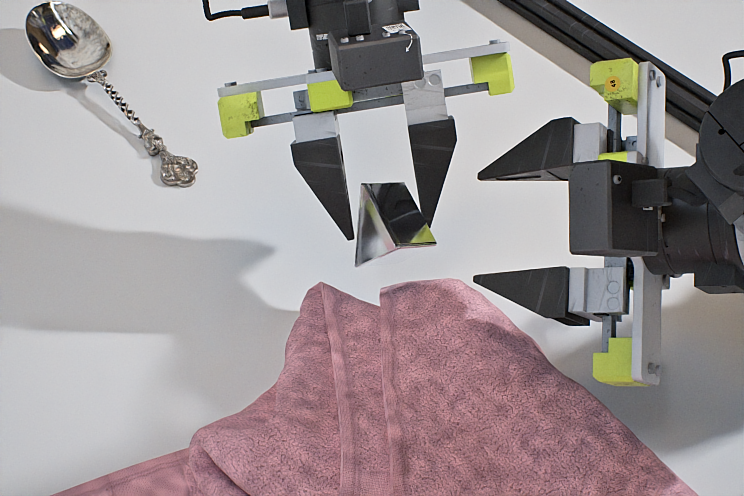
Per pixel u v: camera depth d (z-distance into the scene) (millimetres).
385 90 750
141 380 776
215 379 776
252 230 850
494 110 918
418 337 738
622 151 721
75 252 840
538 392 720
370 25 682
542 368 732
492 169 728
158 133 908
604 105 920
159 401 766
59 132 911
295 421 681
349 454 673
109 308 811
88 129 912
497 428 709
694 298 809
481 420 710
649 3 990
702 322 797
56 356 788
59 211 863
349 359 733
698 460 735
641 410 757
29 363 785
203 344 792
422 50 960
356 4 677
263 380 775
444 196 867
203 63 954
